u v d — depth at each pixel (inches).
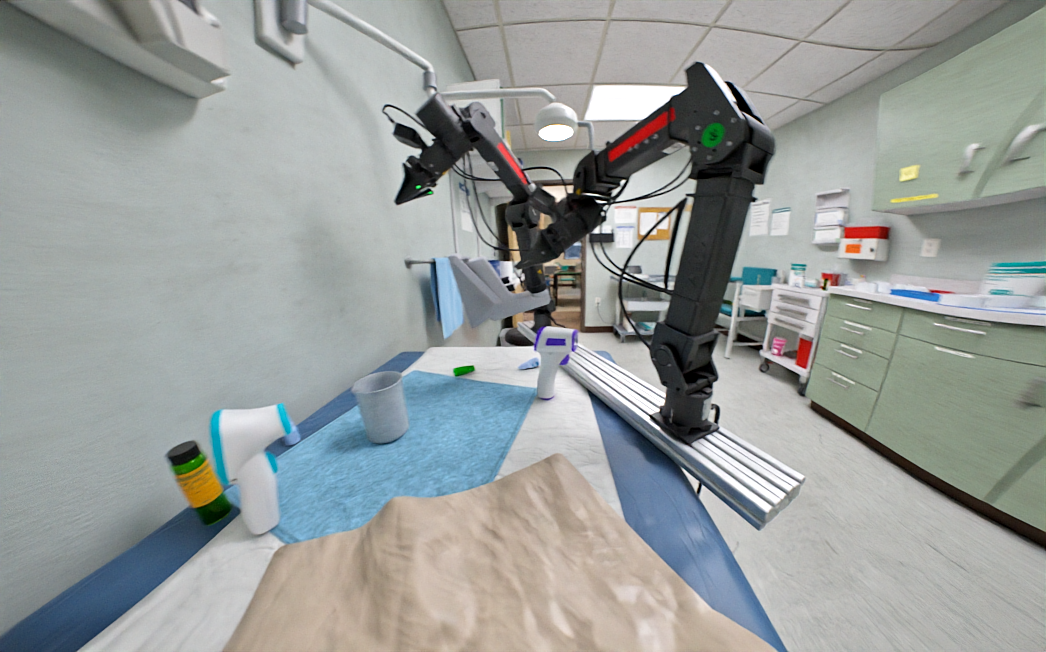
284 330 17.13
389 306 30.61
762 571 28.82
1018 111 30.34
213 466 11.67
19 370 6.46
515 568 8.10
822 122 67.62
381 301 29.04
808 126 73.13
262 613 5.69
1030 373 26.00
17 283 6.45
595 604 6.95
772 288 82.97
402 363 26.85
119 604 6.14
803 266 71.23
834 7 34.96
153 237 9.25
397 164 31.69
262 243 15.34
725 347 111.91
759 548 31.92
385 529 8.49
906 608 22.13
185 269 10.82
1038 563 26.00
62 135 7.03
